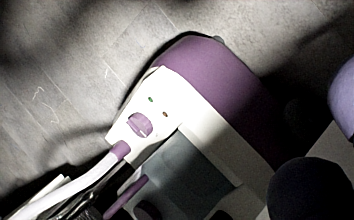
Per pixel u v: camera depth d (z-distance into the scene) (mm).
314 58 910
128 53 1254
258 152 895
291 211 86
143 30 1167
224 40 1024
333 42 866
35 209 949
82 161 1792
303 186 86
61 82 1557
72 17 1318
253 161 886
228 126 897
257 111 927
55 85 1592
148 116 940
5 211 2817
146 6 1113
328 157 579
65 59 1462
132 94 943
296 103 933
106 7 1204
